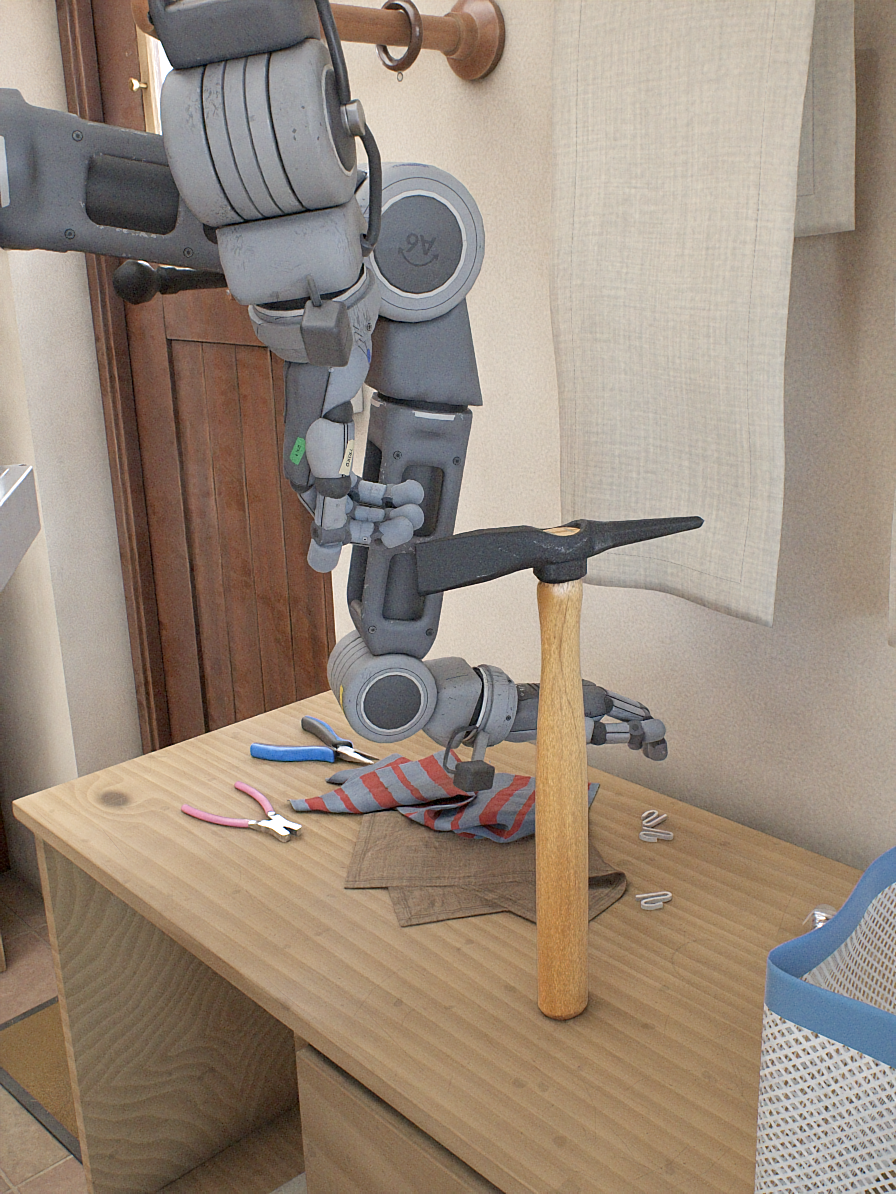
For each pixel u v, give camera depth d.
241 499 1.871
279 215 0.551
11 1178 1.694
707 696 1.051
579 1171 0.648
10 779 2.409
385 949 0.855
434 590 0.662
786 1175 0.527
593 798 1.065
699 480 0.887
